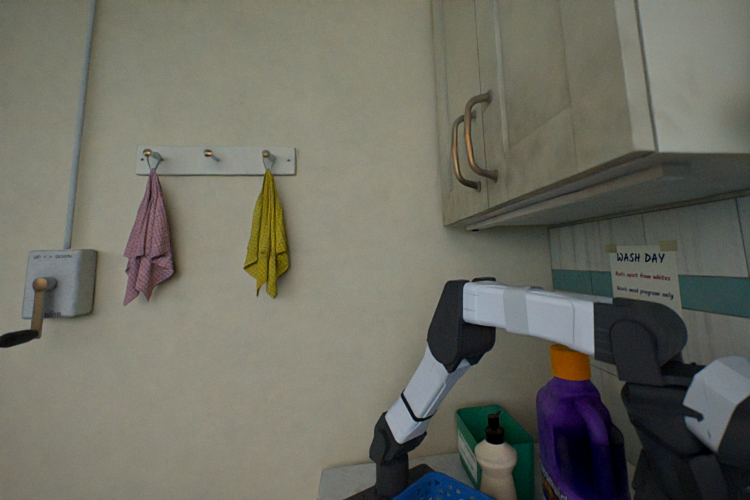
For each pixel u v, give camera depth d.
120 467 0.719
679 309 0.548
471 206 0.635
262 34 0.898
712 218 0.496
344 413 0.796
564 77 0.360
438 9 0.862
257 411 0.771
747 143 0.274
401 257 0.866
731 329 0.472
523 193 0.436
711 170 0.330
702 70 0.278
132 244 0.736
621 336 0.328
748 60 0.287
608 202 0.521
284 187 0.850
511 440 0.715
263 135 0.861
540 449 0.566
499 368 0.861
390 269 0.858
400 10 0.965
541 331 0.407
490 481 0.535
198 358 0.769
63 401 0.722
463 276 0.882
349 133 0.893
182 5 0.879
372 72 0.927
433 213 0.894
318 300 0.823
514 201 0.487
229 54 0.878
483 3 0.561
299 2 0.926
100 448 0.719
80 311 0.716
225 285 0.799
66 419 0.718
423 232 0.883
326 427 0.786
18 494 0.688
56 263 0.709
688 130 0.268
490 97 0.532
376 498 0.618
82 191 0.785
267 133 0.863
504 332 0.876
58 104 0.804
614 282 0.686
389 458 0.599
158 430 0.739
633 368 0.319
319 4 0.933
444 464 0.730
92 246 0.771
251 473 0.752
